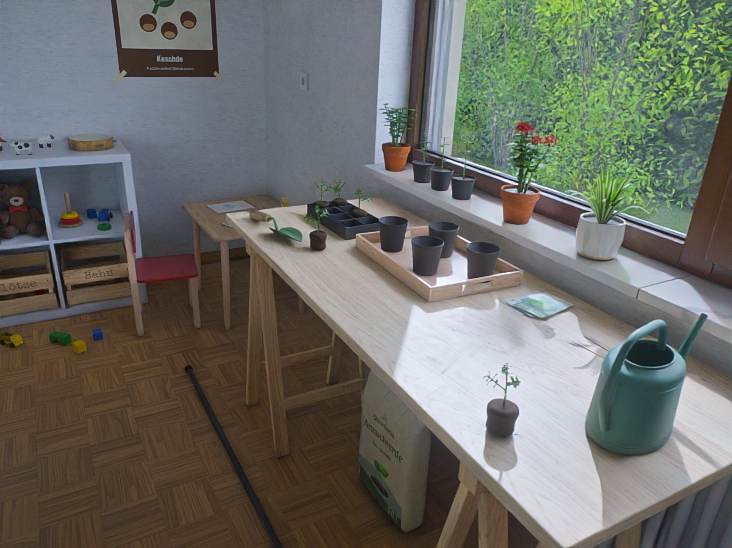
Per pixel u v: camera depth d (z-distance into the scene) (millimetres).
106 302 2860
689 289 1262
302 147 2913
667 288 1262
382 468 1690
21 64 2665
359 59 2269
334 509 1746
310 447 1997
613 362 880
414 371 1079
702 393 1051
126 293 2904
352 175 2478
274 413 1900
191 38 2965
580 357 1151
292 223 1849
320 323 2829
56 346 2534
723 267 1278
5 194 2579
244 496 1779
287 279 1475
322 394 1975
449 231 1561
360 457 1793
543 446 898
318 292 1381
